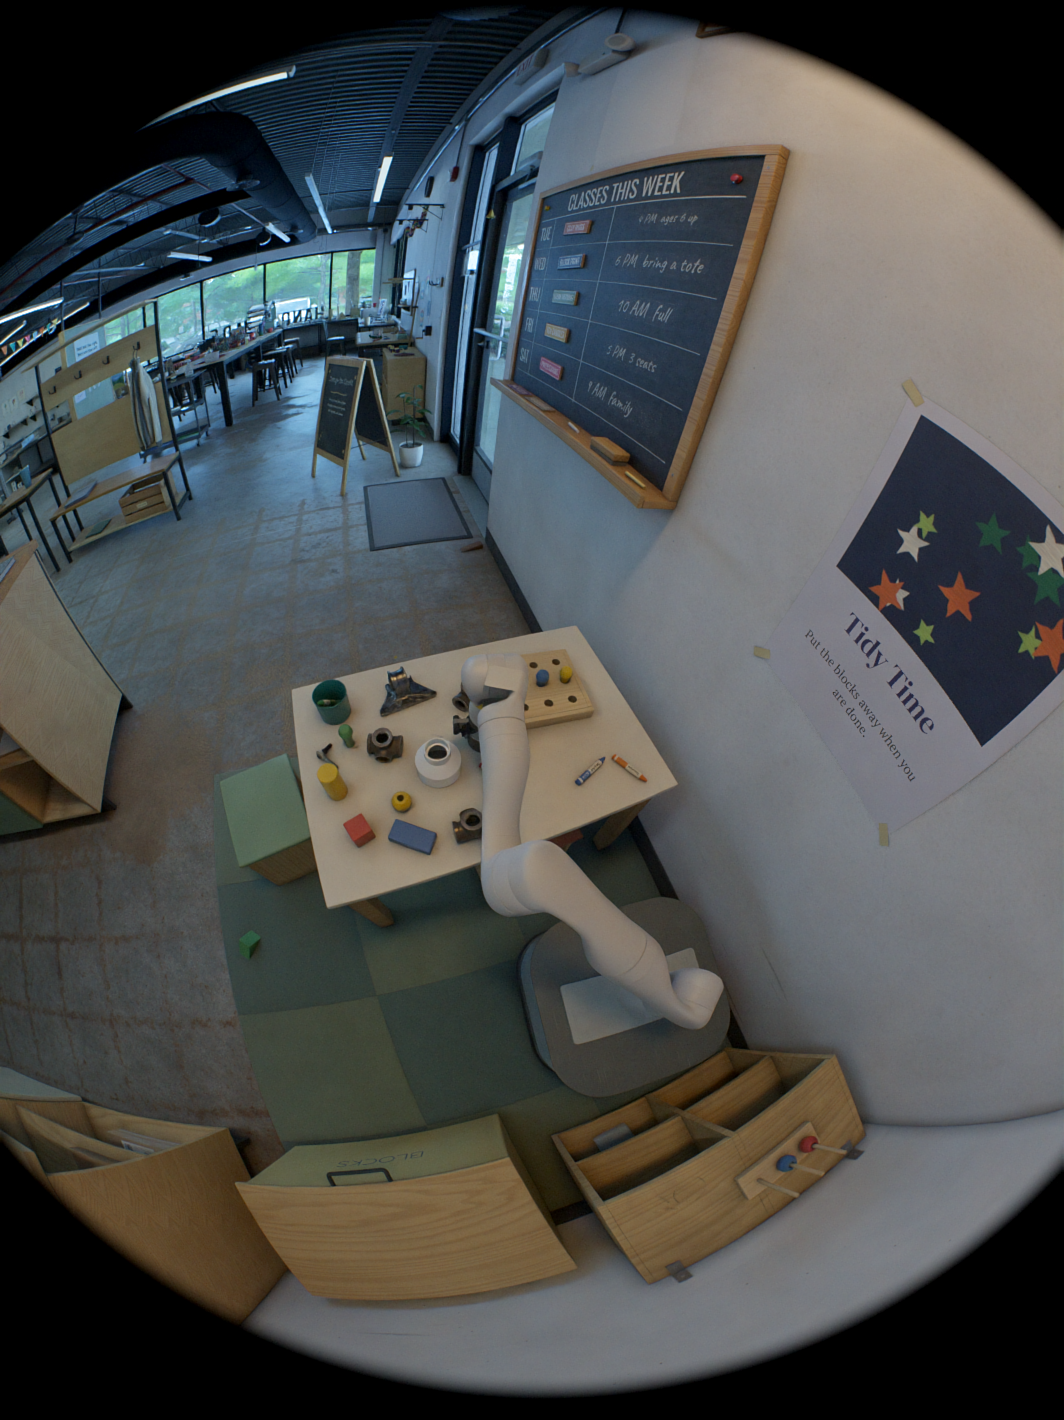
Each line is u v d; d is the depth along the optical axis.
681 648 0.998
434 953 1.086
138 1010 0.684
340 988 0.961
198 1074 0.640
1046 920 0.237
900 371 0.329
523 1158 0.719
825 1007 0.655
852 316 0.345
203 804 1.192
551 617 1.702
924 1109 0.324
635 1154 0.577
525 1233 0.365
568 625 1.569
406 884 0.754
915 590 0.441
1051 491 0.199
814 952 0.699
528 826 0.871
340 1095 0.753
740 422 0.644
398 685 0.973
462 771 0.924
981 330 0.177
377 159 2.068
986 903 0.348
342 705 0.905
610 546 1.185
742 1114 0.638
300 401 4.099
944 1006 0.378
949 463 0.327
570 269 0.882
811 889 0.711
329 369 2.114
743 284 0.462
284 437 3.224
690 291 0.578
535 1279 0.265
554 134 0.562
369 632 1.800
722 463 0.722
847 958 0.613
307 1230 0.259
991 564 0.317
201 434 3.087
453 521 2.440
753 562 0.728
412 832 0.799
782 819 0.777
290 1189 0.330
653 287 0.656
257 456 2.917
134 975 0.752
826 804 0.666
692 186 0.393
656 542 0.989
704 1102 0.667
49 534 2.025
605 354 0.907
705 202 0.402
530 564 1.792
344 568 2.048
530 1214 0.402
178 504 2.193
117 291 2.443
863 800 0.585
